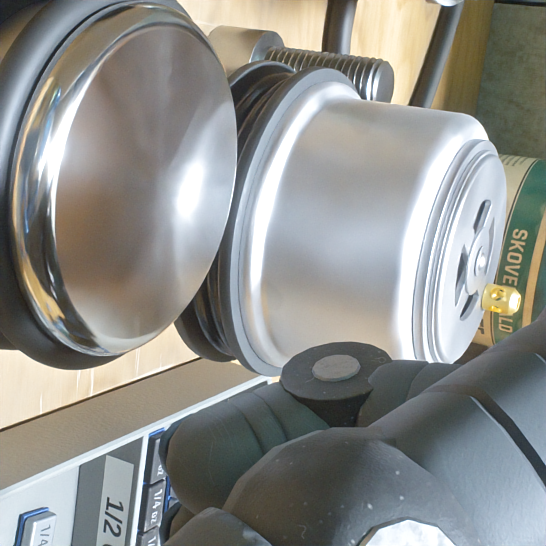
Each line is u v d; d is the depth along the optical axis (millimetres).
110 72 162
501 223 275
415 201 229
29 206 155
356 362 169
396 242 228
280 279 244
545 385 106
